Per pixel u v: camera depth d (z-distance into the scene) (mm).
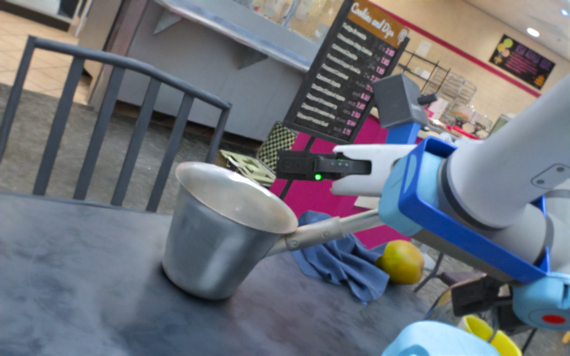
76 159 2595
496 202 326
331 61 2074
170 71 3582
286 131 3560
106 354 434
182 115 1094
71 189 2286
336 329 666
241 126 4193
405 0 9871
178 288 577
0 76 3144
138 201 2498
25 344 398
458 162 343
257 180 3302
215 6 3526
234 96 4001
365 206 2771
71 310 462
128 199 2466
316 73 2049
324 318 677
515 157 300
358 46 2117
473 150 341
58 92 3403
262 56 3699
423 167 358
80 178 1008
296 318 642
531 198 318
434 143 380
